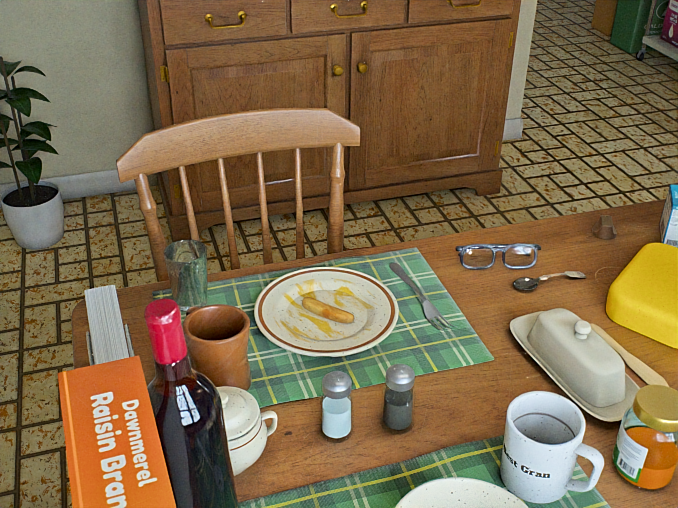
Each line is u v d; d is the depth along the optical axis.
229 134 1.433
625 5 4.241
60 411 2.030
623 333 1.130
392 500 0.880
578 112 3.623
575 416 0.868
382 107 2.640
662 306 1.105
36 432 1.969
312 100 2.551
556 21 4.725
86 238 2.705
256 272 1.245
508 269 1.259
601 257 1.290
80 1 2.586
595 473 0.830
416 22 2.517
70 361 2.188
